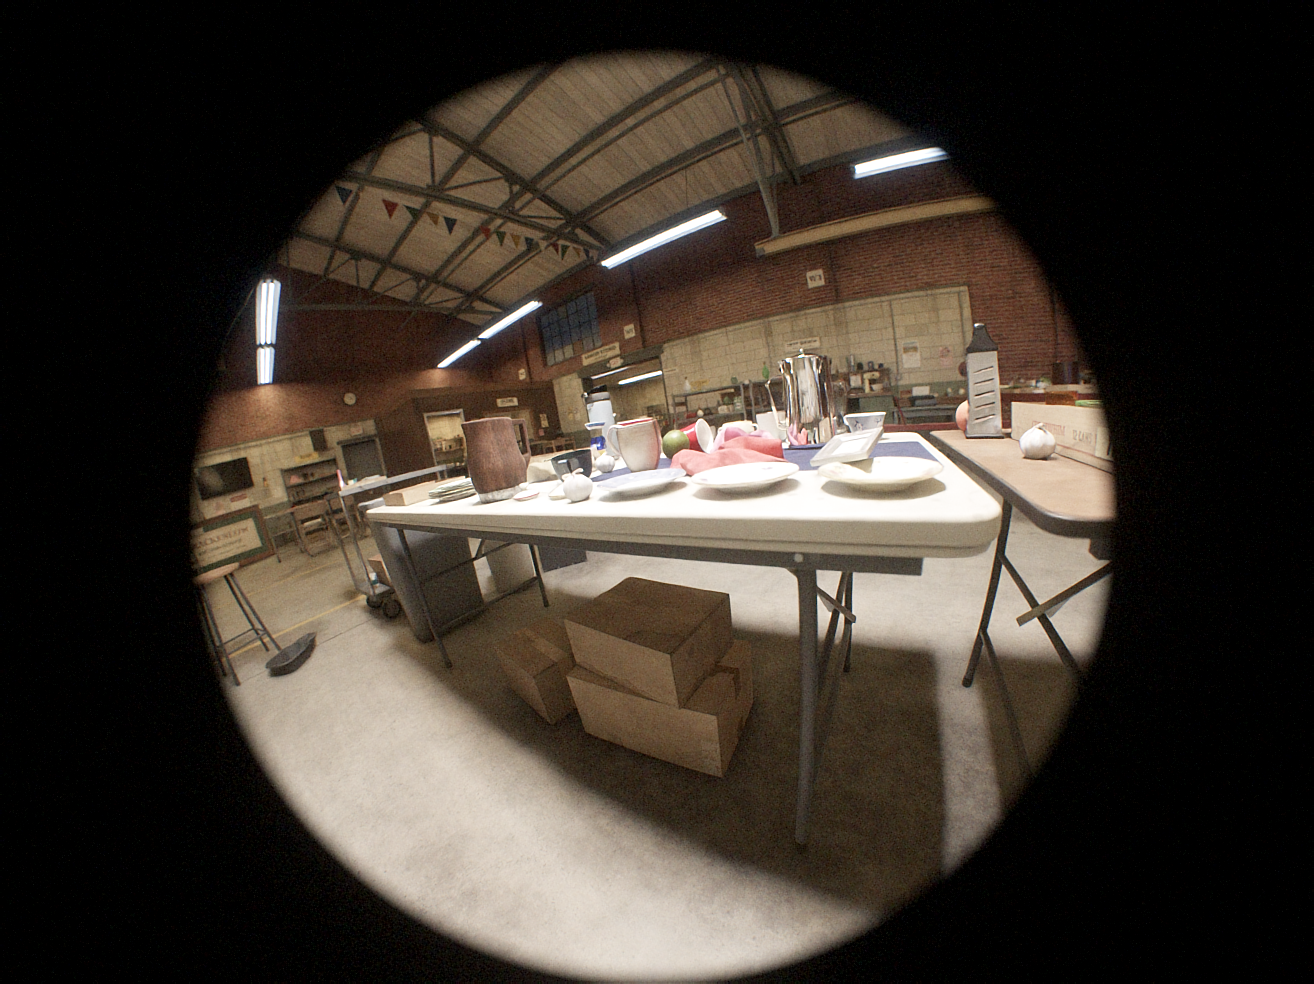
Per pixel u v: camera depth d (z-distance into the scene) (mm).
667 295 7317
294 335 6348
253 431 5844
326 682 1302
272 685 1266
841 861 507
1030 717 635
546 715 1029
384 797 747
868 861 490
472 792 785
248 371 5584
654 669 749
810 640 422
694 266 6770
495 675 1314
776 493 411
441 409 7190
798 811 522
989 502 255
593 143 4565
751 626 1398
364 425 8146
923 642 1051
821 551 325
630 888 535
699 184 5552
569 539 578
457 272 7838
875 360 5480
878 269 4989
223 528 4528
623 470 872
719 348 7008
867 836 538
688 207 6202
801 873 507
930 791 580
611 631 825
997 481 321
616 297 7910
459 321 10249
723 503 406
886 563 322
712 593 928
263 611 2322
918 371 5131
